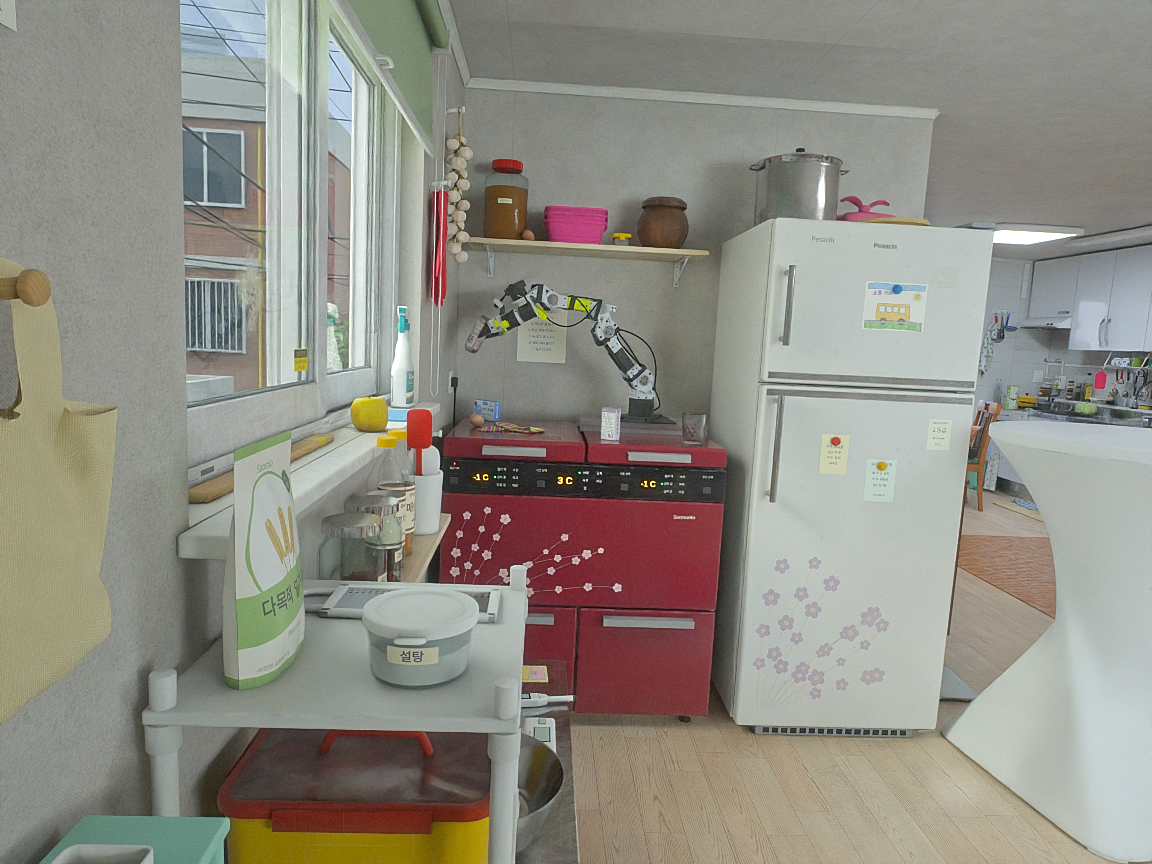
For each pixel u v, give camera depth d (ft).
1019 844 6.614
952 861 6.347
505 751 2.186
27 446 1.413
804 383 7.742
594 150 9.680
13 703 1.422
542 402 10.074
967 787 7.448
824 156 8.368
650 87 9.481
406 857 2.512
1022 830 6.812
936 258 7.603
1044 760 7.228
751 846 6.409
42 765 1.778
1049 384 24.472
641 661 8.088
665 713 8.179
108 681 2.042
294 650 2.481
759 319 7.918
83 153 1.832
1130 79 8.413
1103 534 6.901
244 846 2.480
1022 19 7.062
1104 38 7.386
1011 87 8.847
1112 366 20.648
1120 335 20.329
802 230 7.504
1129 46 7.542
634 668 8.094
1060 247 21.092
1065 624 7.431
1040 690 7.646
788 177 8.437
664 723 8.399
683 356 10.081
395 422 5.485
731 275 9.193
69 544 1.547
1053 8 6.811
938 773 7.672
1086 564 7.173
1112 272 20.715
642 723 8.375
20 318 1.441
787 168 8.433
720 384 9.512
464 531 7.811
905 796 7.245
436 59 7.219
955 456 7.884
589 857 6.173
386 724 2.167
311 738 2.893
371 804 2.481
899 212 9.965
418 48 5.949
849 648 8.110
